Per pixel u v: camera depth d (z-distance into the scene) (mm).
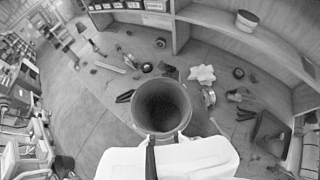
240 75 491
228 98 449
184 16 381
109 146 1185
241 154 335
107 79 587
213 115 437
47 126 1333
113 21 957
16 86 935
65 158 910
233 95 439
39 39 3410
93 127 1322
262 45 279
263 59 471
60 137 1232
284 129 330
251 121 396
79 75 638
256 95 452
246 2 312
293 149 660
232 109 438
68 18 4614
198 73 502
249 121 398
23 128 870
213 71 511
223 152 111
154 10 422
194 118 441
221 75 530
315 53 198
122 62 639
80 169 992
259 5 281
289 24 234
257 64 526
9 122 631
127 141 1214
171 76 507
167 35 727
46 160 744
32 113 1374
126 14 807
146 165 101
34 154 762
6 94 820
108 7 534
